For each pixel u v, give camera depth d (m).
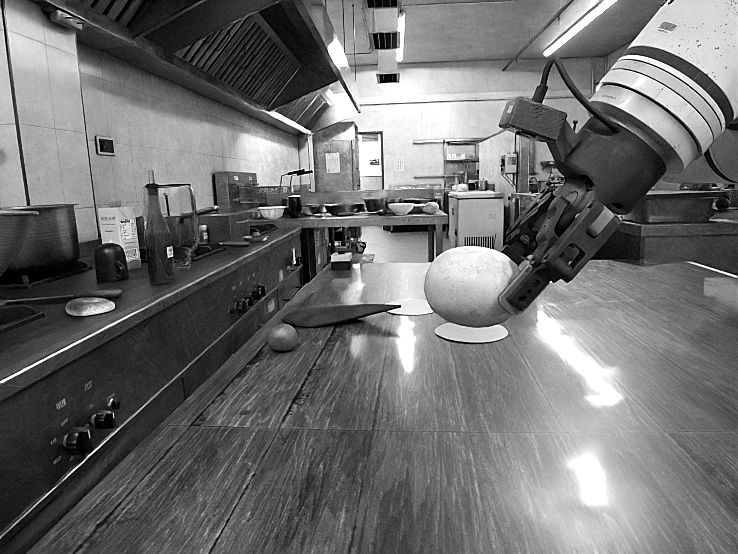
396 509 0.460
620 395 0.678
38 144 1.646
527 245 0.459
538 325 1.017
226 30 2.886
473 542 0.413
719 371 0.741
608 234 0.341
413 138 10.155
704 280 1.373
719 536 0.399
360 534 0.428
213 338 1.455
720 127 0.346
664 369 0.760
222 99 3.705
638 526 0.420
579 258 0.351
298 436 0.603
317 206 3.135
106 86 2.303
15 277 1.468
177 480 0.516
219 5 2.409
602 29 7.784
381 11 3.970
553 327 0.999
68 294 1.187
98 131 2.239
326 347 0.930
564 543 0.405
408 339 0.960
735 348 0.834
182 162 3.154
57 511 0.769
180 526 0.444
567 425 0.603
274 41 3.585
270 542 0.421
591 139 0.371
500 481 0.497
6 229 0.785
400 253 7.109
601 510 0.444
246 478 0.518
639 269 1.566
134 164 2.560
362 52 8.934
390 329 1.028
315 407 0.681
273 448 0.577
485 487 0.488
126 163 2.481
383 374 0.790
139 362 1.030
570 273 0.348
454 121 10.039
